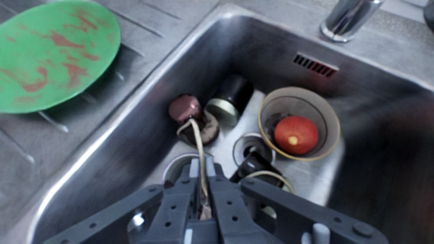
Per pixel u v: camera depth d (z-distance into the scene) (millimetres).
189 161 286
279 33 249
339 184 290
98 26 237
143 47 239
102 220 67
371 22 239
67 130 192
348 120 303
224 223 55
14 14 275
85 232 61
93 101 205
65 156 181
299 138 249
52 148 185
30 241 148
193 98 240
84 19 244
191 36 235
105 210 73
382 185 223
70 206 187
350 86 251
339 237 55
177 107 242
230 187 87
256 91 374
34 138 190
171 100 262
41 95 194
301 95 306
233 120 309
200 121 256
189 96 244
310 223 62
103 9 241
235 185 98
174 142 335
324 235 55
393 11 244
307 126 257
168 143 327
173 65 221
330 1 258
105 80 218
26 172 175
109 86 215
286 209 70
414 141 216
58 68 216
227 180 95
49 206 164
